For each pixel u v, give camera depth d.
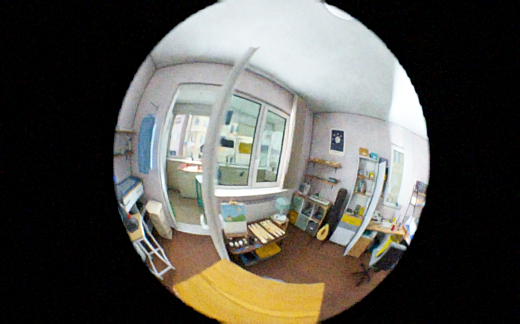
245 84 1.120
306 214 1.848
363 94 0.576
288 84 1.394
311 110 2.211
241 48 0.481
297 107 1.646
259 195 1.483
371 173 0.920
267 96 1.399
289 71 1.007
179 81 0.358
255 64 0.902
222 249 0.408
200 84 0.698
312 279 0.357
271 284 0.180
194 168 2.003
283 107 1.643
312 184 2.242
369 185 0.992
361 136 1.234
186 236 0.640
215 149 0.344
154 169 0.382
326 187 1.928
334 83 0.862
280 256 1.020
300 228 1.858
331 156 1.901
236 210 0.979
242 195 1.300
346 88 0.785
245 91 1.157
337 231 1.173
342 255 0.623
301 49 0.450
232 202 0.956
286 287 0.143
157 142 0.402
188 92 1.039
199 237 0.851
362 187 1.047
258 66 0.957
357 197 1.211
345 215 1.157
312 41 0.234
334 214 1.395
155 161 0.400
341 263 0.424
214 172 0.353
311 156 2.341
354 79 0.457
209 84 0.803
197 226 1.077
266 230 1.181
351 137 1.468
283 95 1.595
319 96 1.458
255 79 1.188
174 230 0.504
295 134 1.673
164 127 0.479
